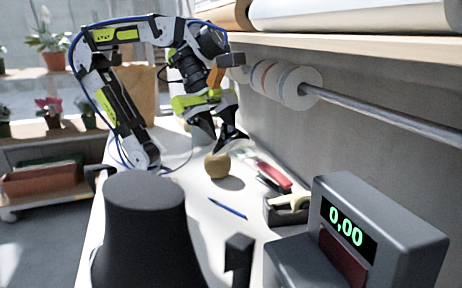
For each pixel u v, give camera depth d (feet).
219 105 2.029
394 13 1.048
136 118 2.382
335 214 1.320
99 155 9.001
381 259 1.081
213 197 2.664
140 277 0.736
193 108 1.739
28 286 5.334
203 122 1.818
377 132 1.867
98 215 2.458
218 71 1.788
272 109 3.353
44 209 7.652
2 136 6.637
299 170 2.946
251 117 4.062
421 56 0.810
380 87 1.789
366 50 1.000
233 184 2.874
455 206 1.446
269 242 1.582
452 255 1.500
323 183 1.405
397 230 1.068
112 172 0.999
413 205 1.685
